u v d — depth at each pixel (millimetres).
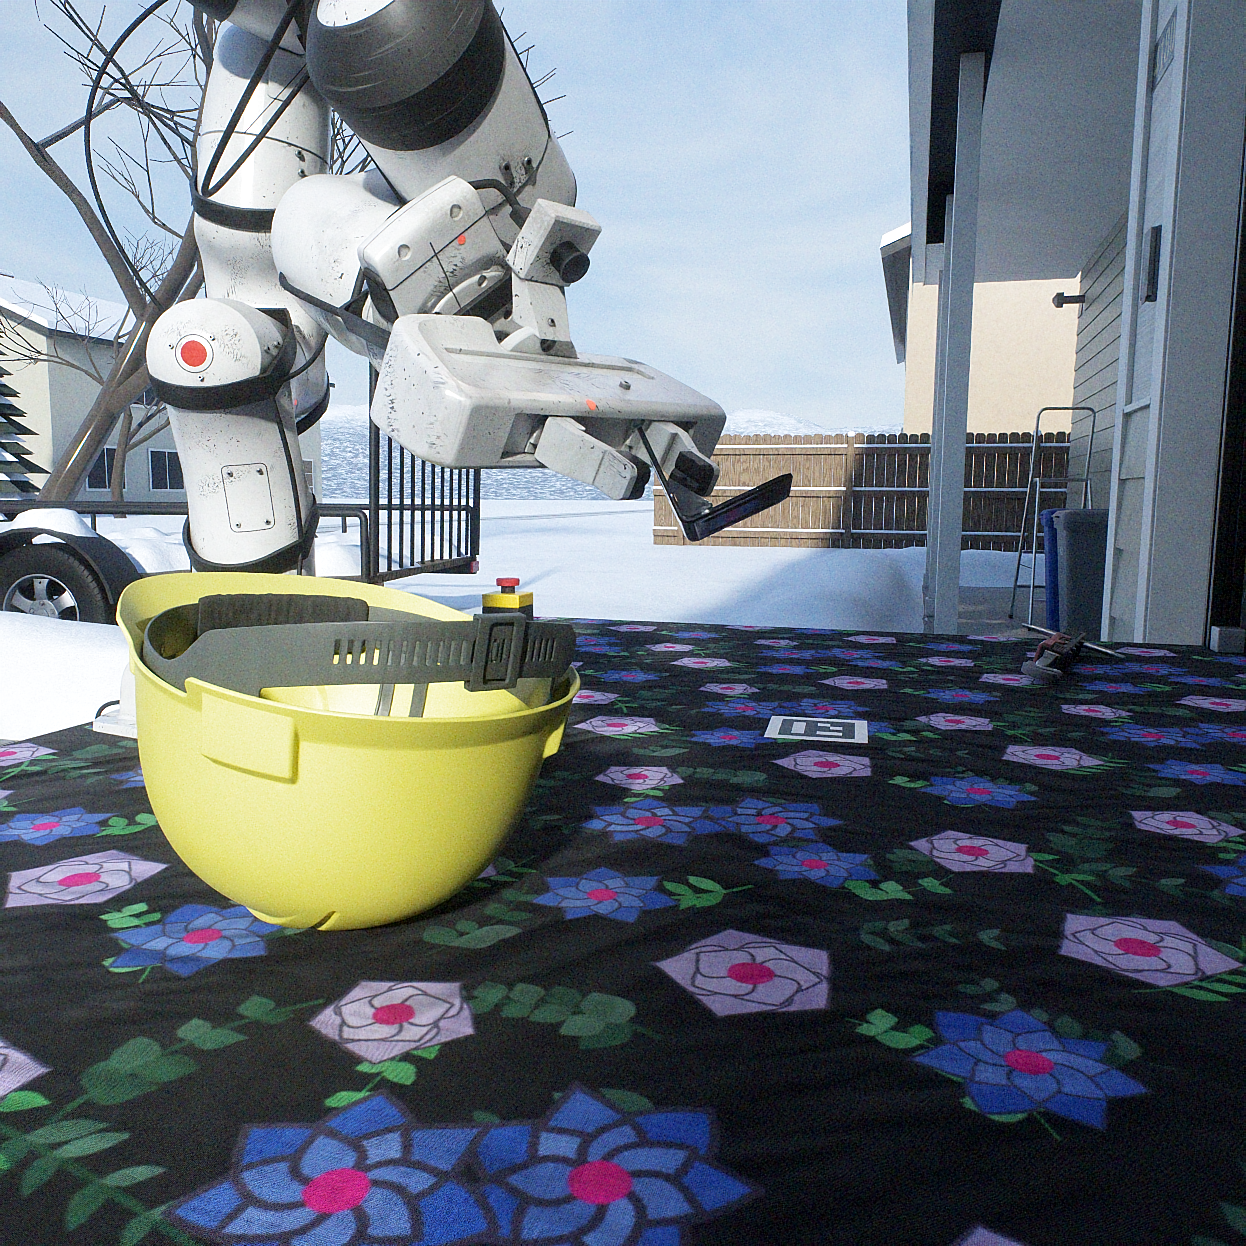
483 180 520
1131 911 556
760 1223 315
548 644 473
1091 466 9219
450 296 511
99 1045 413
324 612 619
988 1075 397
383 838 440
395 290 485
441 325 469
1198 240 2153
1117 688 1206
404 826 441
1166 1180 337
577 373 512
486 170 545
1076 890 585
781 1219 317
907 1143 355
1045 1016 442
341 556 5149
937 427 8024
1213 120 2120
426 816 445
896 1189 331
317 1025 430
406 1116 368
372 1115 368
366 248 475
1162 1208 323
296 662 417
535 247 490
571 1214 319
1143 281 2350
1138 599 2339
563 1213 319
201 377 813
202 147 881
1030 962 494
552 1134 358
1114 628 2671
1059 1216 319
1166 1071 401
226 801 437
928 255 9798
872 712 1061
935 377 10564
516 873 604
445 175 541
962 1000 456
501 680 453
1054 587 6704
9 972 475
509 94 531
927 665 1359
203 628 571
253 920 535
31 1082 387
